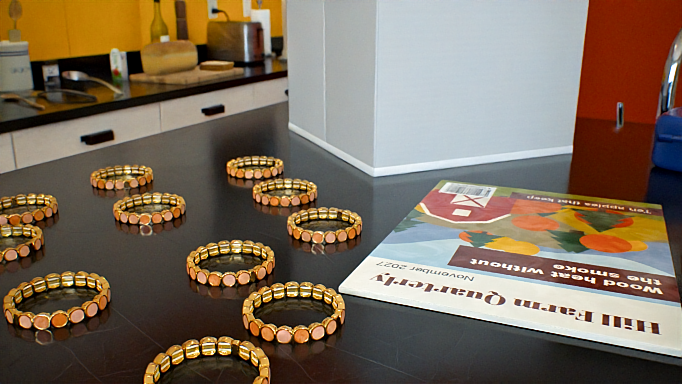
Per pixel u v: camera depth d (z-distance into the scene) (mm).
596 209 571
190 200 607
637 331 364
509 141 750
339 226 541
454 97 701
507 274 438
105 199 609
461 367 338
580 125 963
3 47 2090
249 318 370
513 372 333
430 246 486
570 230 520
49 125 1794
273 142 844
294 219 540
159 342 360
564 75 756
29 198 595
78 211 576
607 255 470
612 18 3830
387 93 665
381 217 564
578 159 764
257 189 614
